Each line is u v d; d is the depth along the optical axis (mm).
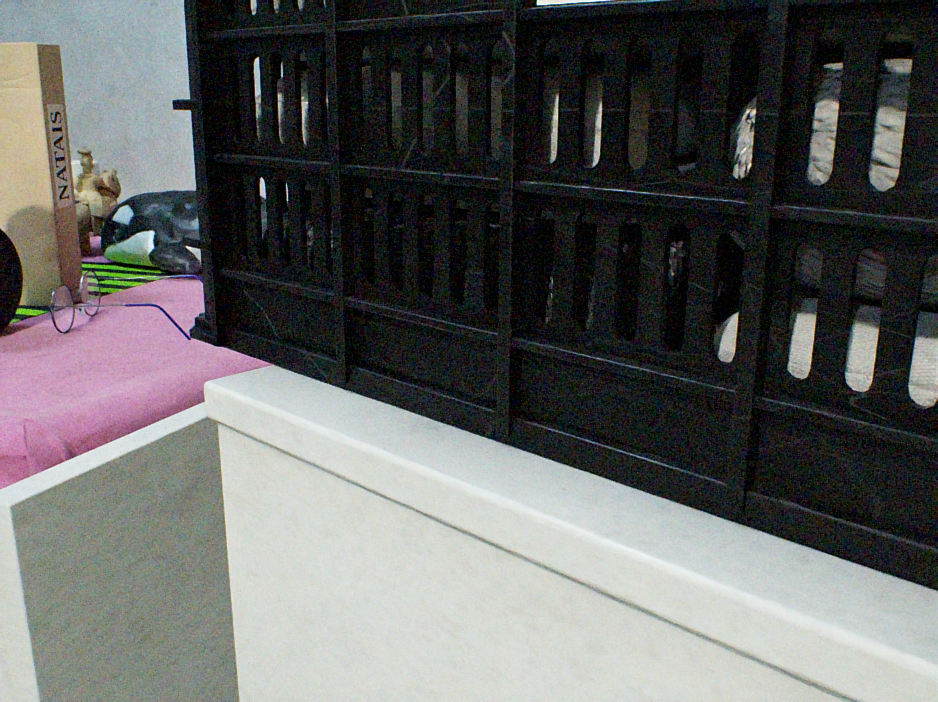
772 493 273
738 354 273
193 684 714
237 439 410
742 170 276
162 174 1692
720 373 279
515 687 315
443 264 352
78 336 869
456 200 344
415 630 347
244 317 456
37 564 563
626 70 281
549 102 322
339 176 374
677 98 273
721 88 261
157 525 656
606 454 309
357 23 350
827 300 251
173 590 680
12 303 873
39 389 715
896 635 222
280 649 421
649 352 295
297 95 395
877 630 224
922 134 226
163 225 1164
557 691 301
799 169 250
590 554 274
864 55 232
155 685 674
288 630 413
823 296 252
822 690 233
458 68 364
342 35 361
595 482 309
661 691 270
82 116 1743
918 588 243
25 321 925
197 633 711
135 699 656
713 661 255
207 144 434
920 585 244
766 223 252
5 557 553
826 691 233
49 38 1731
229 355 805
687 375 284
